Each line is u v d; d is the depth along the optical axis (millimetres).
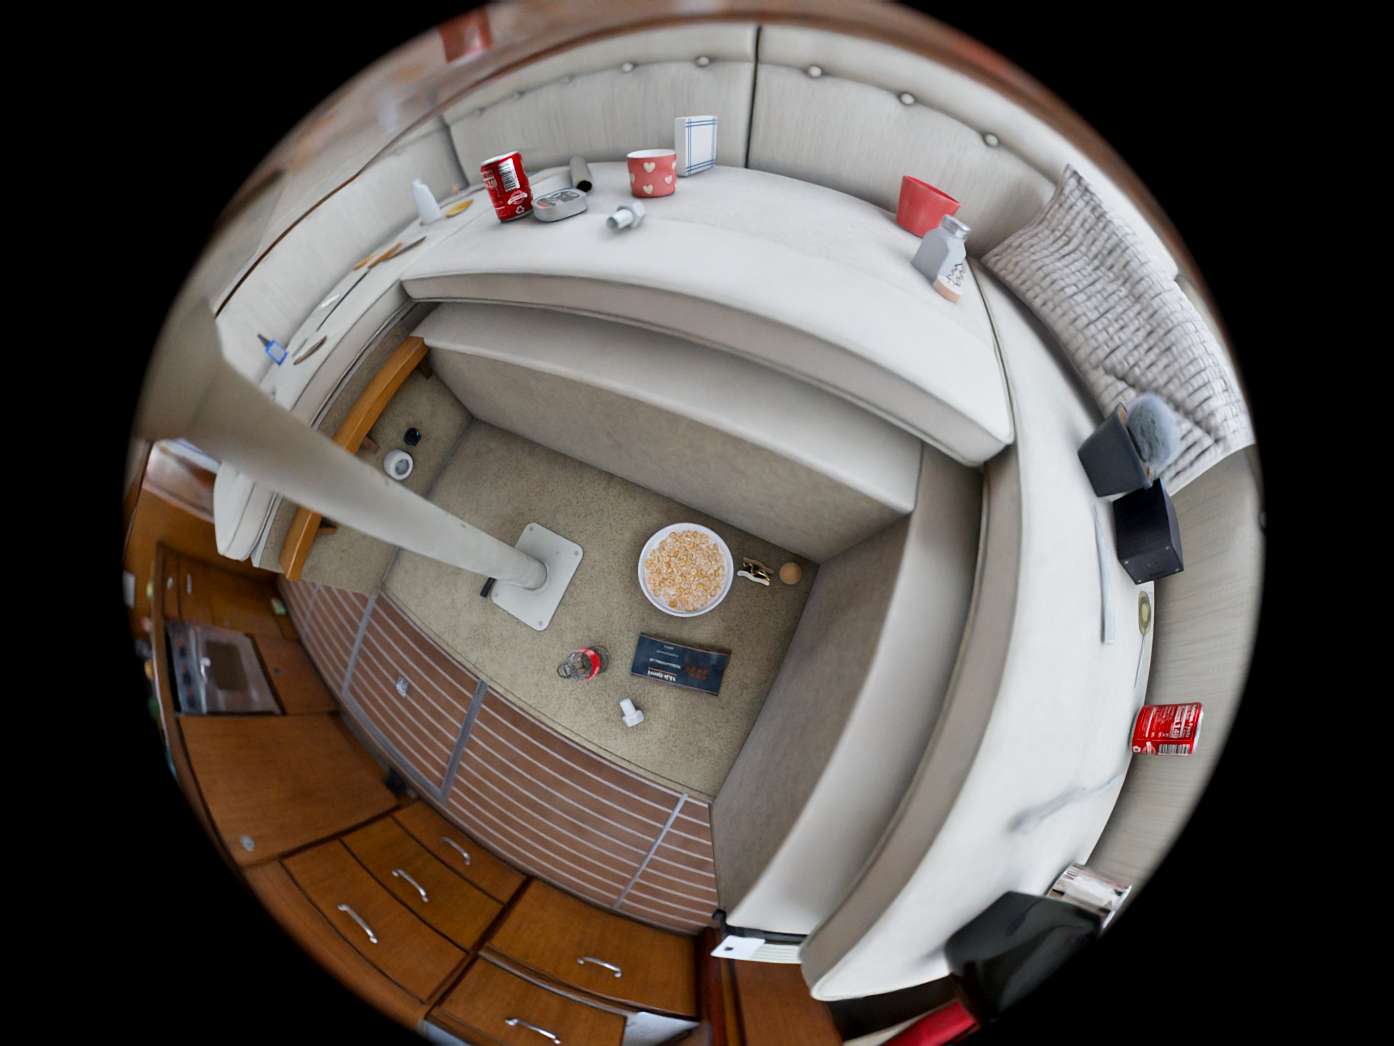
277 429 97
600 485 672
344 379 341
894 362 234
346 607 793
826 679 366
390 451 518
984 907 81
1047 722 136
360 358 353
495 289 315
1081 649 148
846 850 217
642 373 369
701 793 502
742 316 259
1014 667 160
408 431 543
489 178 234
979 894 91
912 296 270
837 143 294
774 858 222
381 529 228
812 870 211
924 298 267
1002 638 179
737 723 542
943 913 92
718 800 472
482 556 396
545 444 683
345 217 262
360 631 771
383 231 414
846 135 268
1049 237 163
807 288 251
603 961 318
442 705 728
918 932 88
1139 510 142
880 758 248
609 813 664
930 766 183
